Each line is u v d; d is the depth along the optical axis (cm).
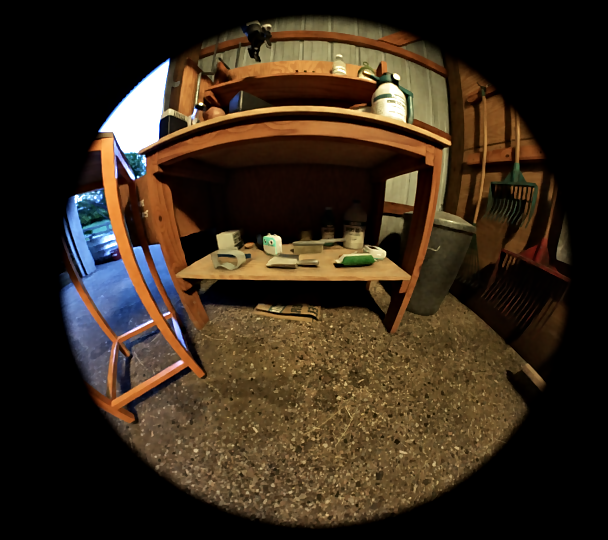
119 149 11.6
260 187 79.0
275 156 60.1
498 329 51.8
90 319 39.2
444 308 81.7
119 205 14.3
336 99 54.8
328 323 73.9
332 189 81.8
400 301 58.4
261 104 29.3
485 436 15.0
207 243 111.1
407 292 54.6
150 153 25.5
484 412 22.1
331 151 54.5
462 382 36.0
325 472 19.1
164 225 39.6
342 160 65.9
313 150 54.0
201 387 36.7
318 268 55.6
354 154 55.7
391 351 56.5
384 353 55.9
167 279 106.0
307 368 50.5
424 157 33.0
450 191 89.6
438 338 59.7
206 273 48.6
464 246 53.5
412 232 49.9
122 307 60.8
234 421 29.4
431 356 51.0
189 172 43.9
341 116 27.8
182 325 57.9
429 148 30.9
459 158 71.2
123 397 15.2
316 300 84.0
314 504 11.4
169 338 29.0
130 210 35.6
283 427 30.4
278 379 45.4
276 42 37.8
